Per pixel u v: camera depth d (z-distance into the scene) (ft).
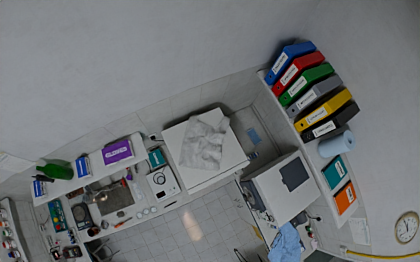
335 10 1.762
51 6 0.809
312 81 2.345
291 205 3.630
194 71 2.654
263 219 4.335
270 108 4.926
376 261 1.679
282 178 3.844
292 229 4.384
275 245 4.194
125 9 1.228
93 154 3.491
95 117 2.484
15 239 2.520
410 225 0.799
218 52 2.443
